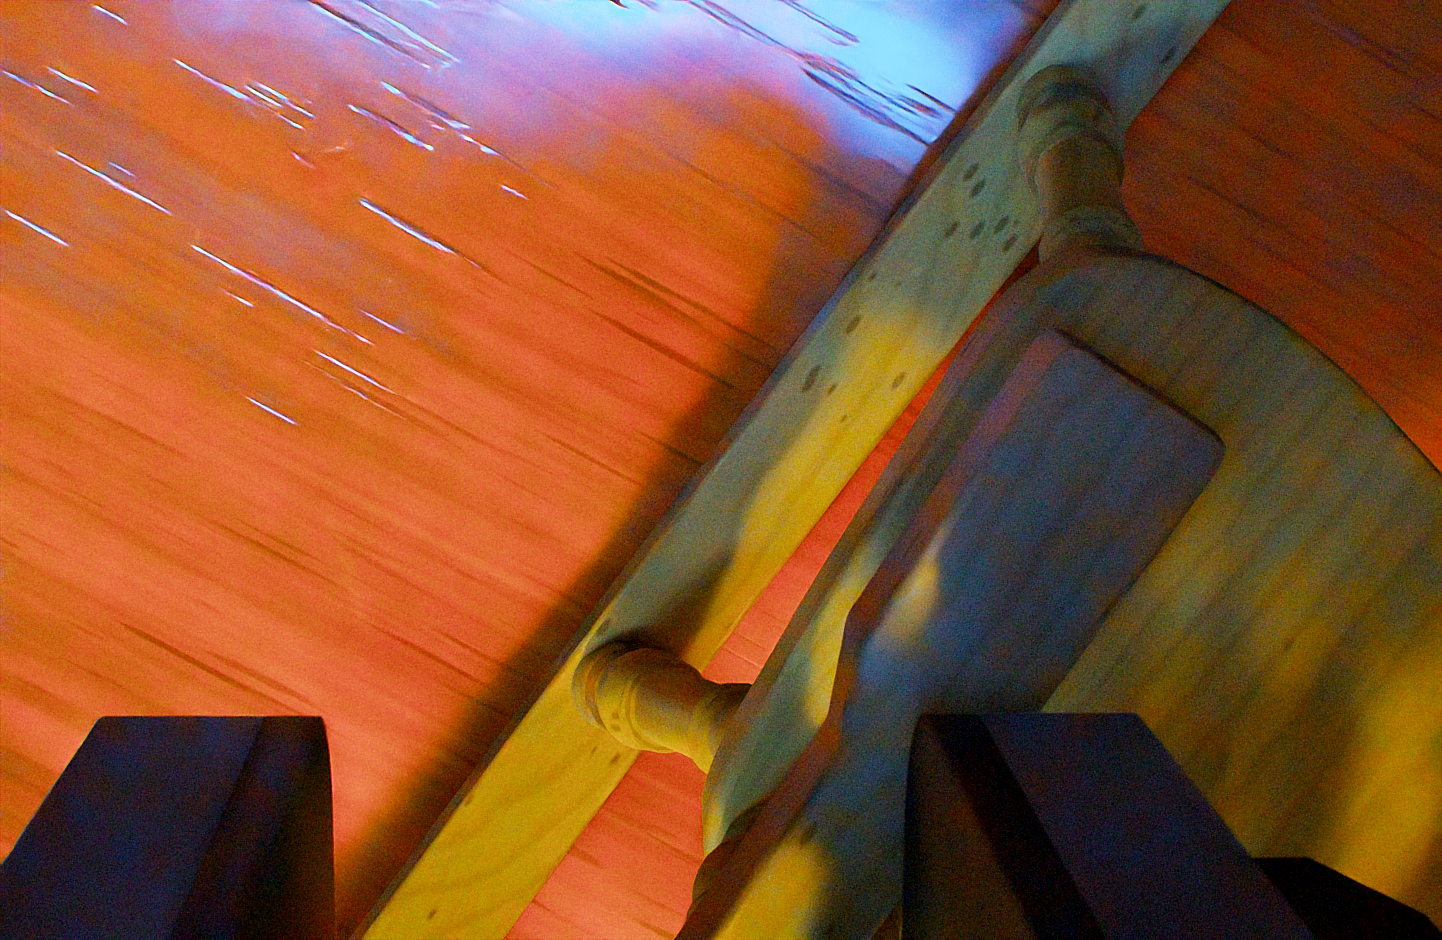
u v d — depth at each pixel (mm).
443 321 139
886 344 134
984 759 72
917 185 137
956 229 133
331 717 143
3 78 136
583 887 145
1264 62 138
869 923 84
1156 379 102
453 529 141
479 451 140
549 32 137
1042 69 130
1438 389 141
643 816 144
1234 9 137
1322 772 105
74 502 140
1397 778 105
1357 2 137
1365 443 102
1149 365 102
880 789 83
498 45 137
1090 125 124
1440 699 104
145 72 136
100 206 138
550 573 142
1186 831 66
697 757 119
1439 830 105
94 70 136
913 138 138
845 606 103
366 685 142
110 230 138
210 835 65
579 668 136
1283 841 105
